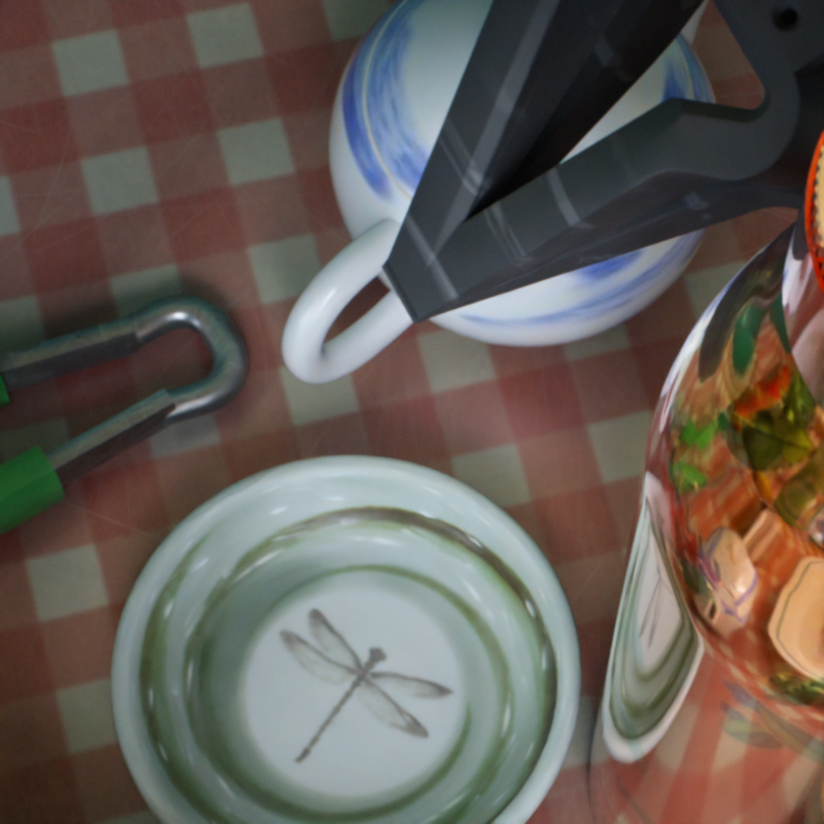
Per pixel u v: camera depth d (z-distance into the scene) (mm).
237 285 538
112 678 486
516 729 501
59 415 525
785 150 319
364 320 518
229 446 527
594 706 517
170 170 544
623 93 371
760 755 354
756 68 321
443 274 359
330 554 511
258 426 529
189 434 527
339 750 500
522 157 356
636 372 541
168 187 543
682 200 355
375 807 497
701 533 311
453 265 358
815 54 316
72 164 543
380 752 501
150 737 486
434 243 359
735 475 298
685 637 336
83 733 505
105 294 534
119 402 527
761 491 294
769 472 292
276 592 508
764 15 318
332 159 501
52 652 509
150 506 521
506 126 346
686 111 325
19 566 514
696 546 314
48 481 504
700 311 547
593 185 336
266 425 529
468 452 531
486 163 350
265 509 504
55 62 549
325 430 530
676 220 360
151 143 546
